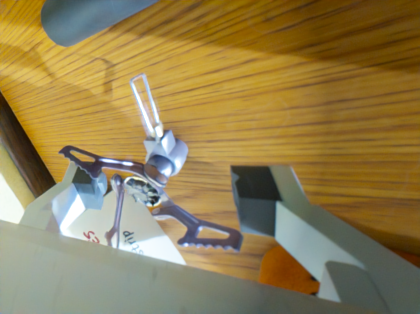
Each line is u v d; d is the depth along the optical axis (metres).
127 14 0.098
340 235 0.056
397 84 0.071
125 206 0.171
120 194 0.125
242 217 0.077
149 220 0.171
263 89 0.094
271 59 0.088
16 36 0.190
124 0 0.090
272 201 0.069
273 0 0.081
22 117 0.243
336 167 0.089
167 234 0.169
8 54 0.210
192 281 0.054
